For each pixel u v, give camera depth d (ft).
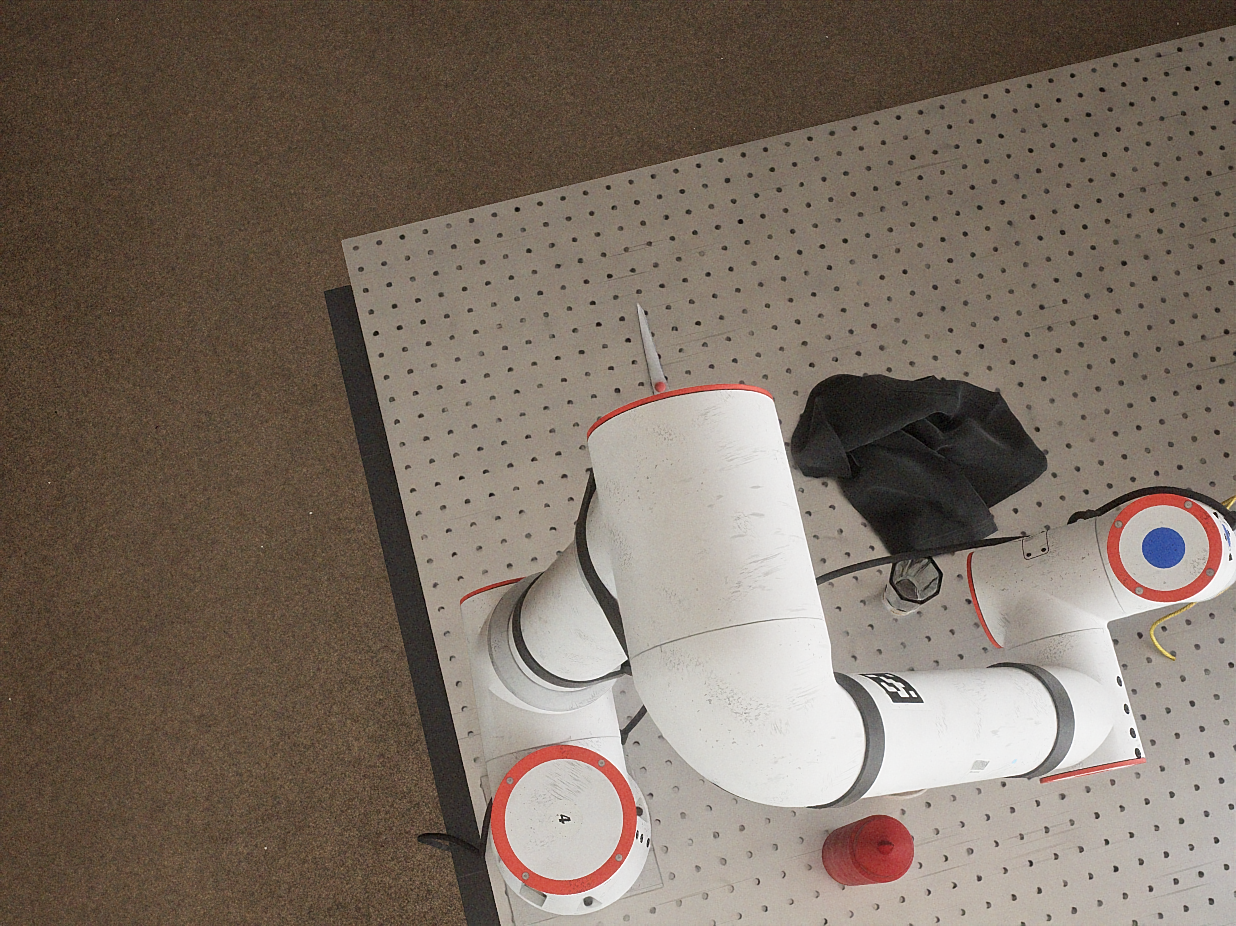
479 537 4.805
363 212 7.785
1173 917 4.459
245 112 7.959
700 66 8.036
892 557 3.791
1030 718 3.269
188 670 7.084
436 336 5.008
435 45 8.077
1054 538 3.683
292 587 7.201
